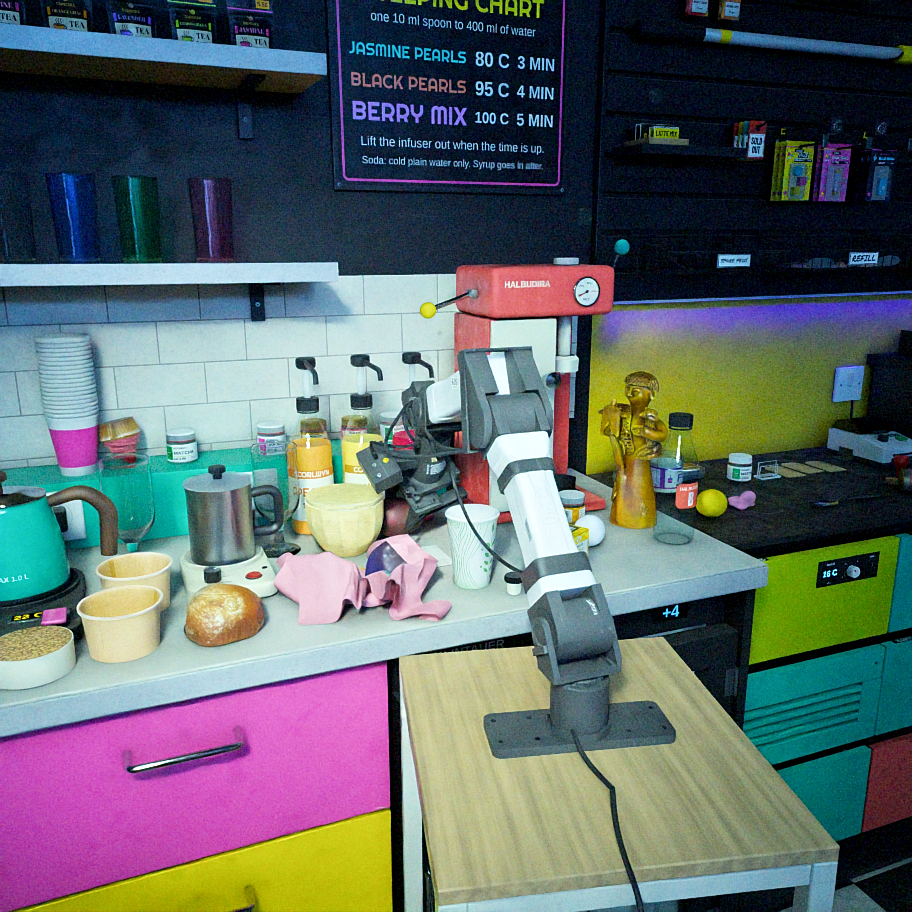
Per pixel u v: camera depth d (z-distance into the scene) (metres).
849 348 2.109
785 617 1.549
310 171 1.510
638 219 1.768
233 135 1.448
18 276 1.188
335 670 1.092
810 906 0.758
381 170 1.546
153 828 1.046
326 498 1.326
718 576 1.282
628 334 1.850
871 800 1.774
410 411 1.249
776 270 1.747
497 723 0.912
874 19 1.897
